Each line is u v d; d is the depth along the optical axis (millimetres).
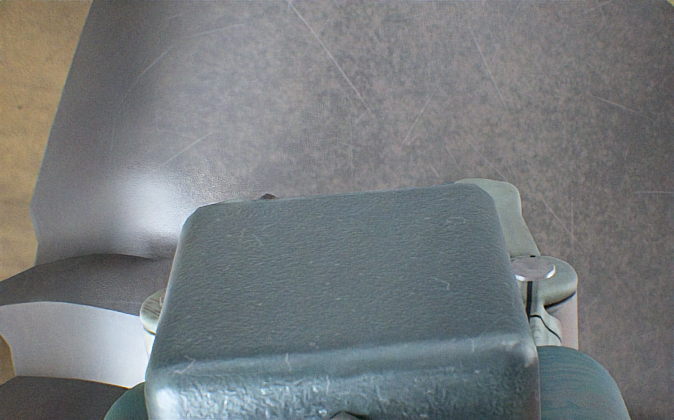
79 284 251
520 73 285
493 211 129
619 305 292
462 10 280
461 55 278
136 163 257
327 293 114
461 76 278
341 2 267
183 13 264
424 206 129
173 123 257
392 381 104
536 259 190
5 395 279
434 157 272
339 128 263
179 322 111
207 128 256
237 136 256
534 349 105
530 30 288
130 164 258
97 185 264
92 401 248
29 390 271
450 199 130
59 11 345
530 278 185
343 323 108
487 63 281
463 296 111
